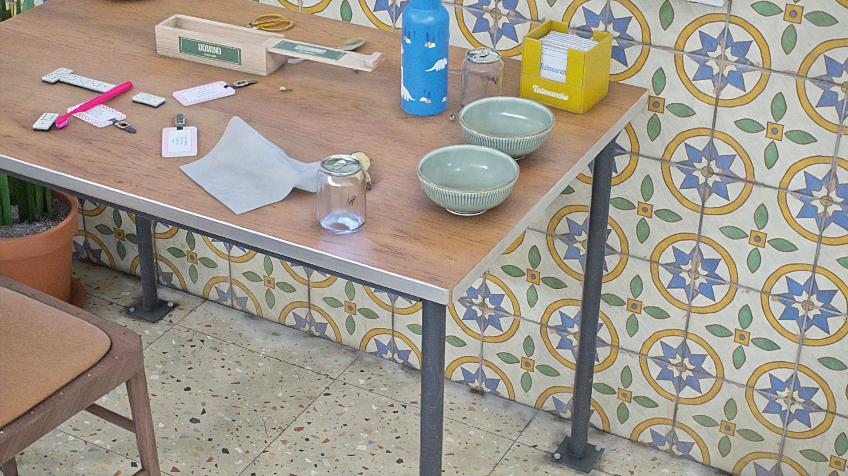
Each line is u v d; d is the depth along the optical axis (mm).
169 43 2329
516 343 2685
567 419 2709
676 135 2318
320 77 2276
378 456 2605
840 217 2240
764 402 2470
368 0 2496
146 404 2182
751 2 2152
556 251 2542
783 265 2329
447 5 2421
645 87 2306
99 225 3120
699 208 2358
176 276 3071
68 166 1996
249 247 1919
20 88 2223
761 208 2302
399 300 2783
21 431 1951
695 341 2483
